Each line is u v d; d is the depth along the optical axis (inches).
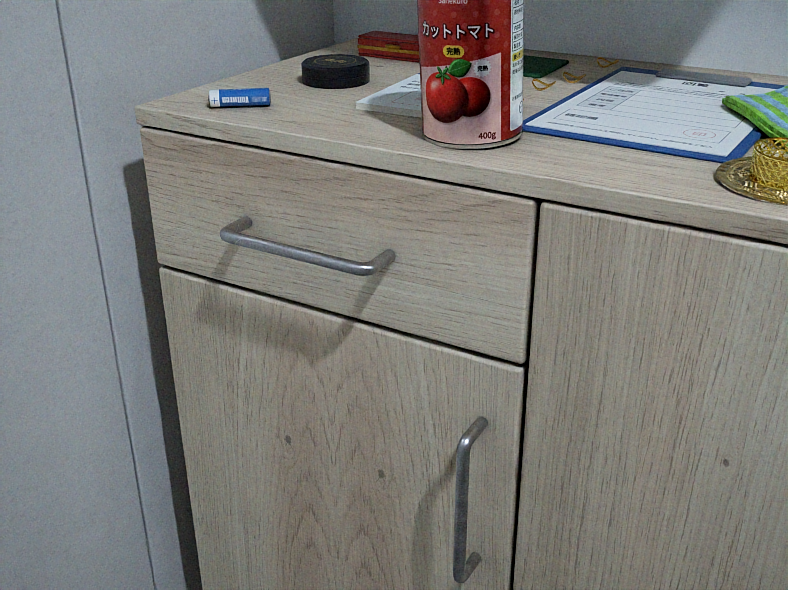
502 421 26.39
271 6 37.22
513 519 27.83
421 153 24.39
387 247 26.05
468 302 25.33
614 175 22.66
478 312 25.29
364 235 26.31
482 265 24.60
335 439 30.43
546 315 24.17
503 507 27.70
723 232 20.83
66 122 29.49
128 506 36.44
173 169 29.33
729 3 32.46
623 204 21.80
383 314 27.13
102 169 31.27
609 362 23.74
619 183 22.12
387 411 28.65
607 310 23.16
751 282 20.93
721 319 21.67
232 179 28.15
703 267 21.39
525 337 24.91
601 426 24.67
